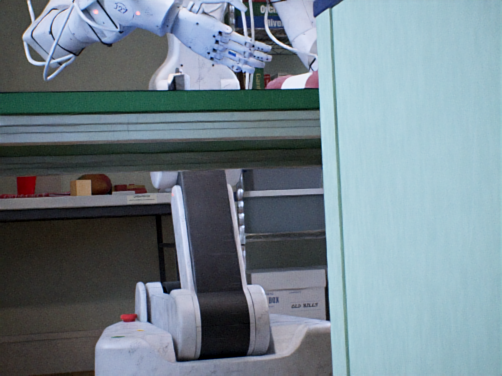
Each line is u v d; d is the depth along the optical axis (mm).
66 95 1252
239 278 2245
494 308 724
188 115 1298
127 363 2107
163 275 4343
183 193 2310
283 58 4643
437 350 823
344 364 1042
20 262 4327
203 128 1310
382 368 947
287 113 1329
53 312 4349
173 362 2133
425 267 841
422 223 844
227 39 1783
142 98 1275
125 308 4421
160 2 1781
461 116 765
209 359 2334
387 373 935
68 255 4375
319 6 1080
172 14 1788
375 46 935
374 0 933
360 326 1002
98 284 4399
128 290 4428
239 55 1804
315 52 2409
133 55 4482
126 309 4422
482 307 742
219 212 2307
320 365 2206
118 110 1267
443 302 809
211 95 1296
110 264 4415
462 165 766
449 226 792
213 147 1895
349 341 1036
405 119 871
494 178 717
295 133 1331
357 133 990
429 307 836
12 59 4360
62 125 1267
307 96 1327
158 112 1290
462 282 773
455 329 789
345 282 1042
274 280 4107
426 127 829
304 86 1735
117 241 4427
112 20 1833
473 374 761
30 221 4345
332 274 1070
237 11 4148
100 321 4394
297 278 4131
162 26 1801
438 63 802
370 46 947
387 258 924
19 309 4317
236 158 2004
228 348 2195
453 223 785
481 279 742
